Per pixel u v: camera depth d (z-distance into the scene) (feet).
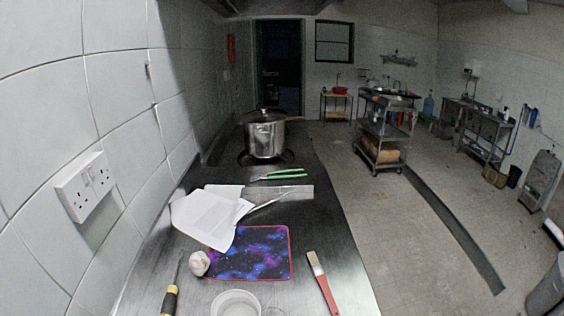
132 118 1.670
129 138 1.625
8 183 0.362
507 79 6.443
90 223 1.035
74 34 0.752
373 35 11.889
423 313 3.028
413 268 4.158
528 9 3.110
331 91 13.601
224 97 5.584
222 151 4.302
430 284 3.633
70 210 0.807
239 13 5.028
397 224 5.603
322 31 12.279
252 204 2.294
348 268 1.623
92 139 1.129
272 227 2.089
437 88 13.135
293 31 24.979
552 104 3.591
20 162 0.465
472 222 5.097
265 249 1.833
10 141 0.384
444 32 10.829
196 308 1.255
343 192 7.173
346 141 11.142
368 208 6.356
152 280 1.407
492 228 4.608
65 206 0.793
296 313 1.276
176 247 1.785
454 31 9.777
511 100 6.461
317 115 14.439
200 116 3.674
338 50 12.907
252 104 12.928
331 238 1.950
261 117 3.514
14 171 0.415
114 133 1.400
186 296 1.336
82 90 0.972
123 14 1.233
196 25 3.101
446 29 10.513
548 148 4.169
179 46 2.567
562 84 2.630
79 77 0.917
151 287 1.342
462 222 5.204
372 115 9.103
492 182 6.684
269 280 1.536
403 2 10.629
